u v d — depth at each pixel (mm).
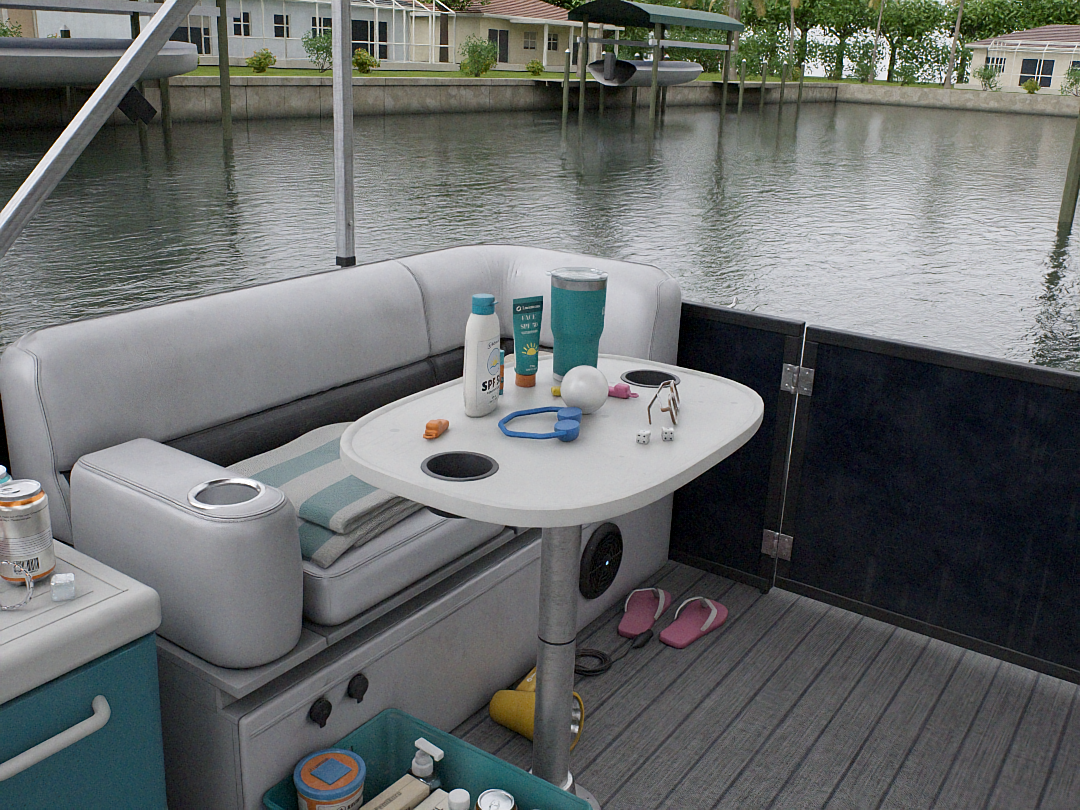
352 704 1616
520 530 1931
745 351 2304
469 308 2356
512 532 1909
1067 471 1977
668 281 2271
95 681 1244
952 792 1784
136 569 1489
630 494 1209
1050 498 2007
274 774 1498
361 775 1502
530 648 2050
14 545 1259
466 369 1435
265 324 1891
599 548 2179
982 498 2083
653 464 1312
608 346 2286
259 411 1888
